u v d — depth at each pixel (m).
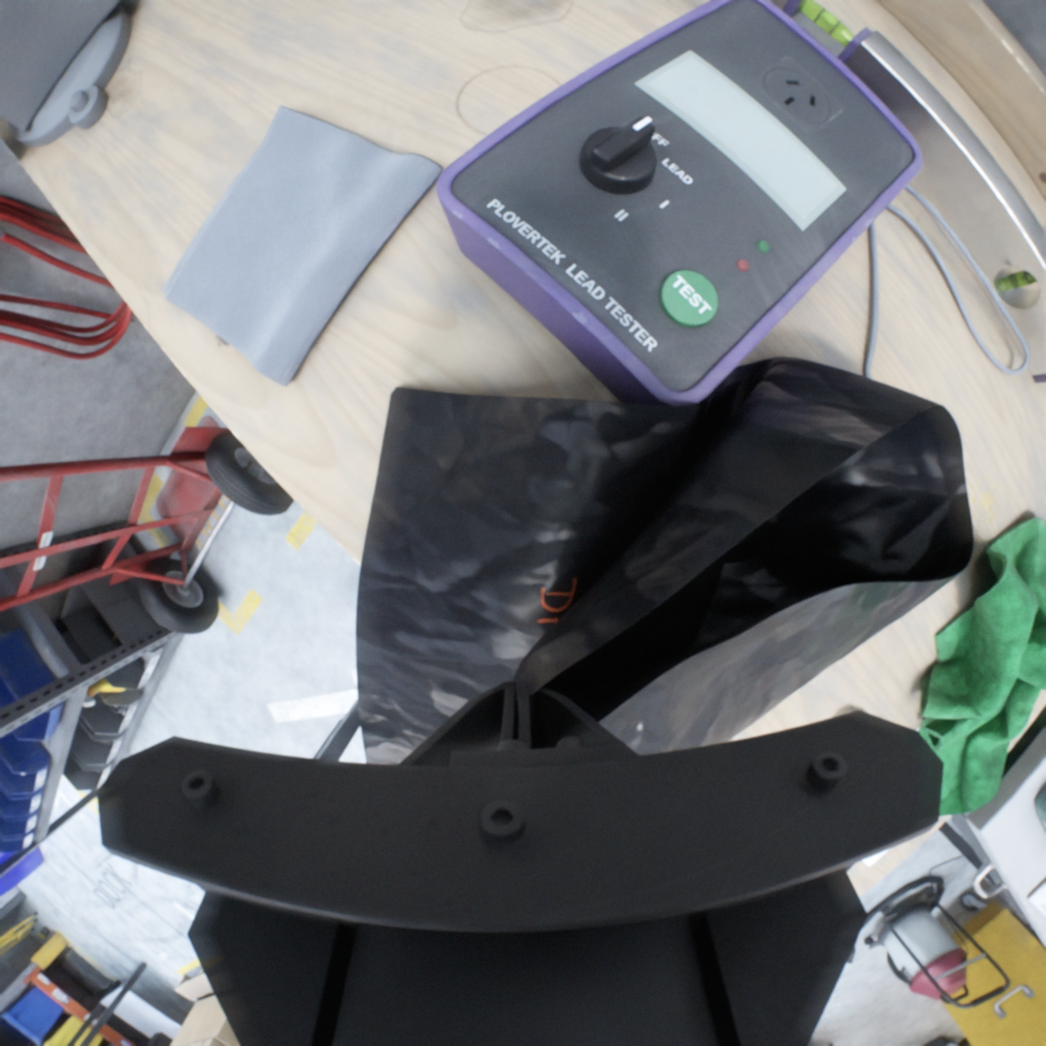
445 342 0.226
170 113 0.200
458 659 0.218
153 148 0.205
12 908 1.677
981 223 0.163
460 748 0.101
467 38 0.191
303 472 0.238
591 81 0.147
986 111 0.167
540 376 0.227
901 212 0.189
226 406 0.234
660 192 0.156
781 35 0.134
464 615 0.203
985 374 0.209
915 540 0.174
